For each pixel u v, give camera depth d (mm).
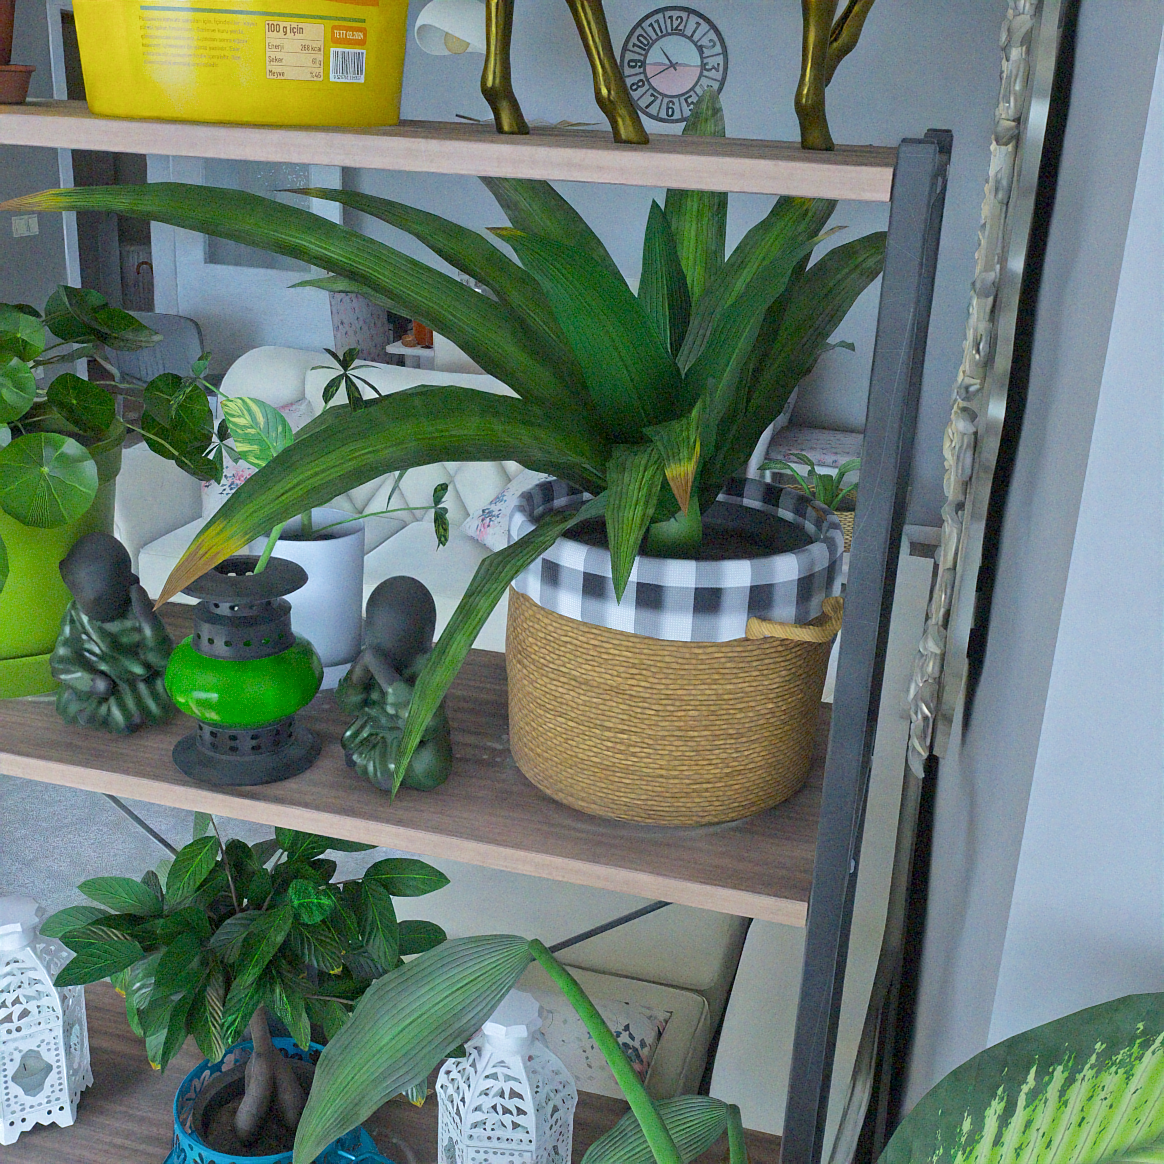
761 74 6337
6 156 5688
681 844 915
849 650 795
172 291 7131
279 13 832
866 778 1036
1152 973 625
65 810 3611
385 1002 802
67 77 8423
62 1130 1252
